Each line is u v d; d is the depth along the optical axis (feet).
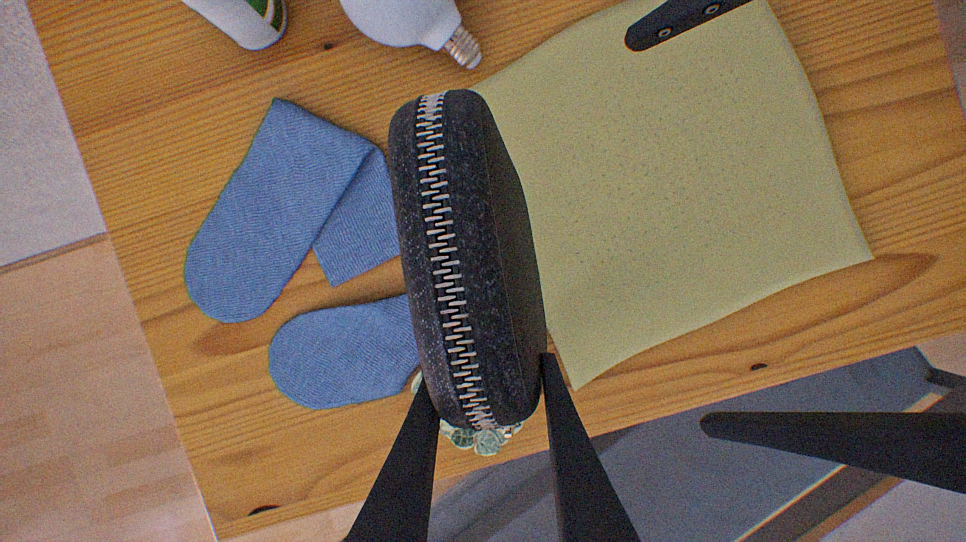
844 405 2.753
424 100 0.362
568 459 0.351
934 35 1.144
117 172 1.267
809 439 0.330
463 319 0.321
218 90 1.240
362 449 1.281
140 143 1.259
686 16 0.356
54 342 4.089
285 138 1.203
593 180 1.190
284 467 1.296
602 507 0.318
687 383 1.226
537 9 1.186
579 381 1.223
